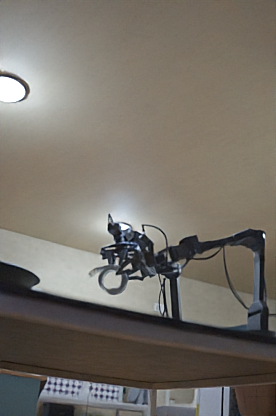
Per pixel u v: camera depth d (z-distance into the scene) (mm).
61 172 4601
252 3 2581
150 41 2931
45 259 6291
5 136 4080
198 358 1370
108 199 5065
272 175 4318
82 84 3370
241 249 6092
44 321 857
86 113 3689
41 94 3508
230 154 4058
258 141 3840
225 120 3622
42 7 2731
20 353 1656
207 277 7296
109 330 895
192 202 4965
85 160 4355
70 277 6384
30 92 3495
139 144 4037
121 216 5443
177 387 2125
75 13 2761
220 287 7686
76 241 6314
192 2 2618
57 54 3101
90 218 5570
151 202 5046
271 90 3251
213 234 5709
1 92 3405
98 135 3960
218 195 4772
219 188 4635
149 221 5508
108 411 5950
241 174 4351
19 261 6090
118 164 4373
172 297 1995
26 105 3647
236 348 1026
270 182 4439
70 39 2965
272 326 7975
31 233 6187
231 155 4071
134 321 928
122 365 1695
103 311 893
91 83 3353
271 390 2967
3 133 4038
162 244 6151
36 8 2741
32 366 2078
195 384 2007
